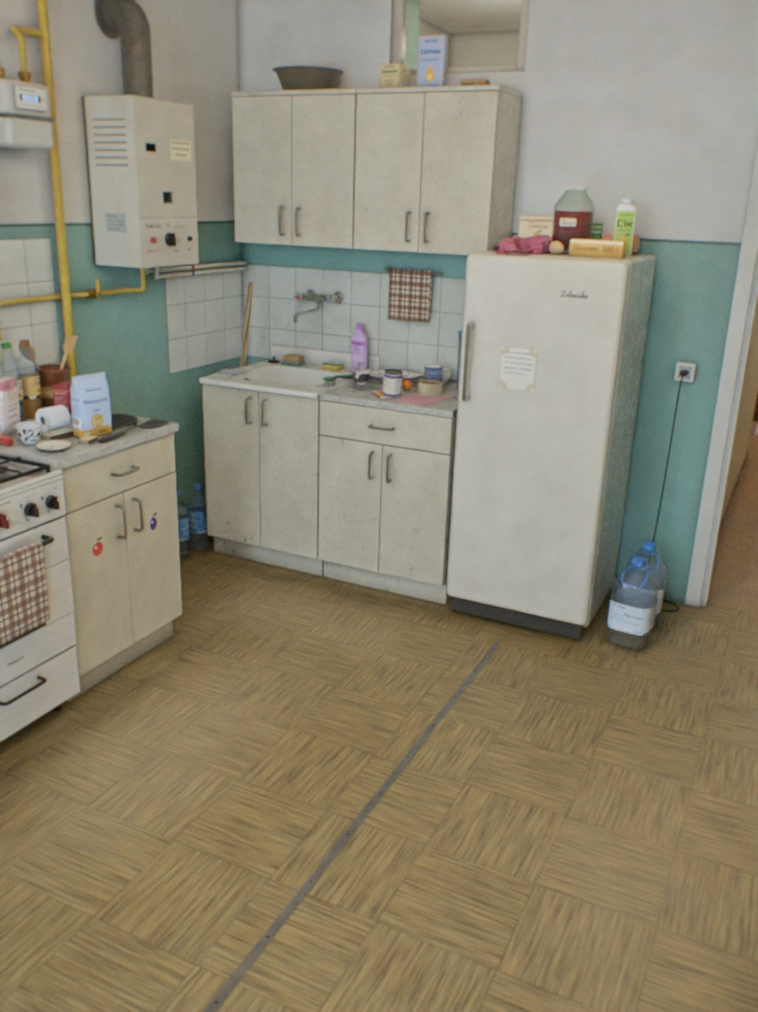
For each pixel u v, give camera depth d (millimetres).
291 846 2353
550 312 3142
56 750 2726
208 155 3992
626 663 3347
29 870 2243
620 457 3498
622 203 3524
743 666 3350
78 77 3253
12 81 2834
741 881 2278
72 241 3360
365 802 2533
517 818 2486
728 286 3439
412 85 3758
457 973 1982
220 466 4054
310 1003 1897
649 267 3361
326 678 3180
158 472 3130
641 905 2190
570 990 1947
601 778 2671
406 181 3578
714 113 3296
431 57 3530
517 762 2735
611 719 2979
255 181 3877
